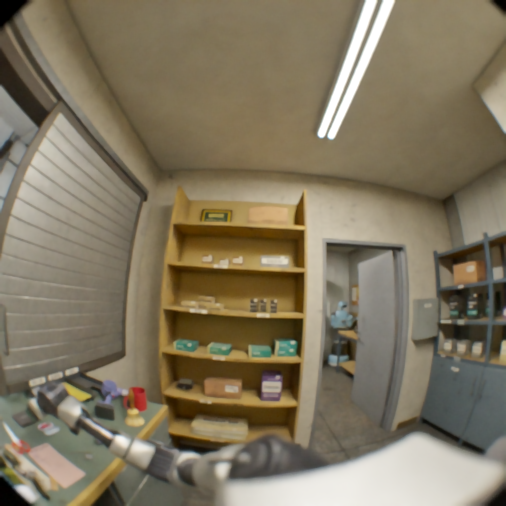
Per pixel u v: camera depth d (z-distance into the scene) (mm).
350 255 4865
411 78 694
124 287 1356
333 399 2385
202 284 1640
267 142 1492
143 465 224
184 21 507
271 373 1364
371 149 1418
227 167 1849
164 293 1363
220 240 1727
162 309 1323
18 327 420
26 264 509
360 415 1830
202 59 765
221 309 1388
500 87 301
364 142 1356
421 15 271
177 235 1583
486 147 908
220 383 1280
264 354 1325
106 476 204
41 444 159
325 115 1115
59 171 650
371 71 746
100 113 844
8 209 386
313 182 1897
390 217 1852
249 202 1813
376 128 1183
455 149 1109
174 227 1508
